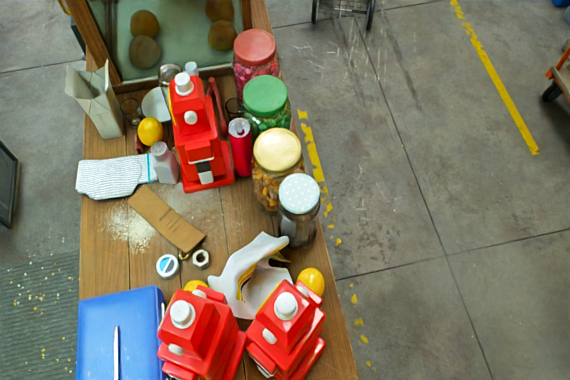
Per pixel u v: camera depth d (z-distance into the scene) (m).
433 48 2.406
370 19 2.350
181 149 0.790
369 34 2.463
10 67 2.383
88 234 0.879
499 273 1.811
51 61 2.400
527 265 1.826
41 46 2.454
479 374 1.633
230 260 0.830
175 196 0.917
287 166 0.761
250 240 0.868
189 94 0.730
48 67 2.379
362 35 2.460
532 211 1.940
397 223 1.922
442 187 2.003
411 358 1.662
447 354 1.667
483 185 2.004
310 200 0.725
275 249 0.777
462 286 1.788
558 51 2.384
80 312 0.721
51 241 1.905
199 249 0.861
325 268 0.839
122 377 0.672
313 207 0.727
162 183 0.932
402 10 2.550
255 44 0.899
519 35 2.444
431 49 2.403
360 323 1.725
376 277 1.810
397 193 1.991
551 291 1.773
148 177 0.928
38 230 1.930
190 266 0.845
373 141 2.125
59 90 2.303
